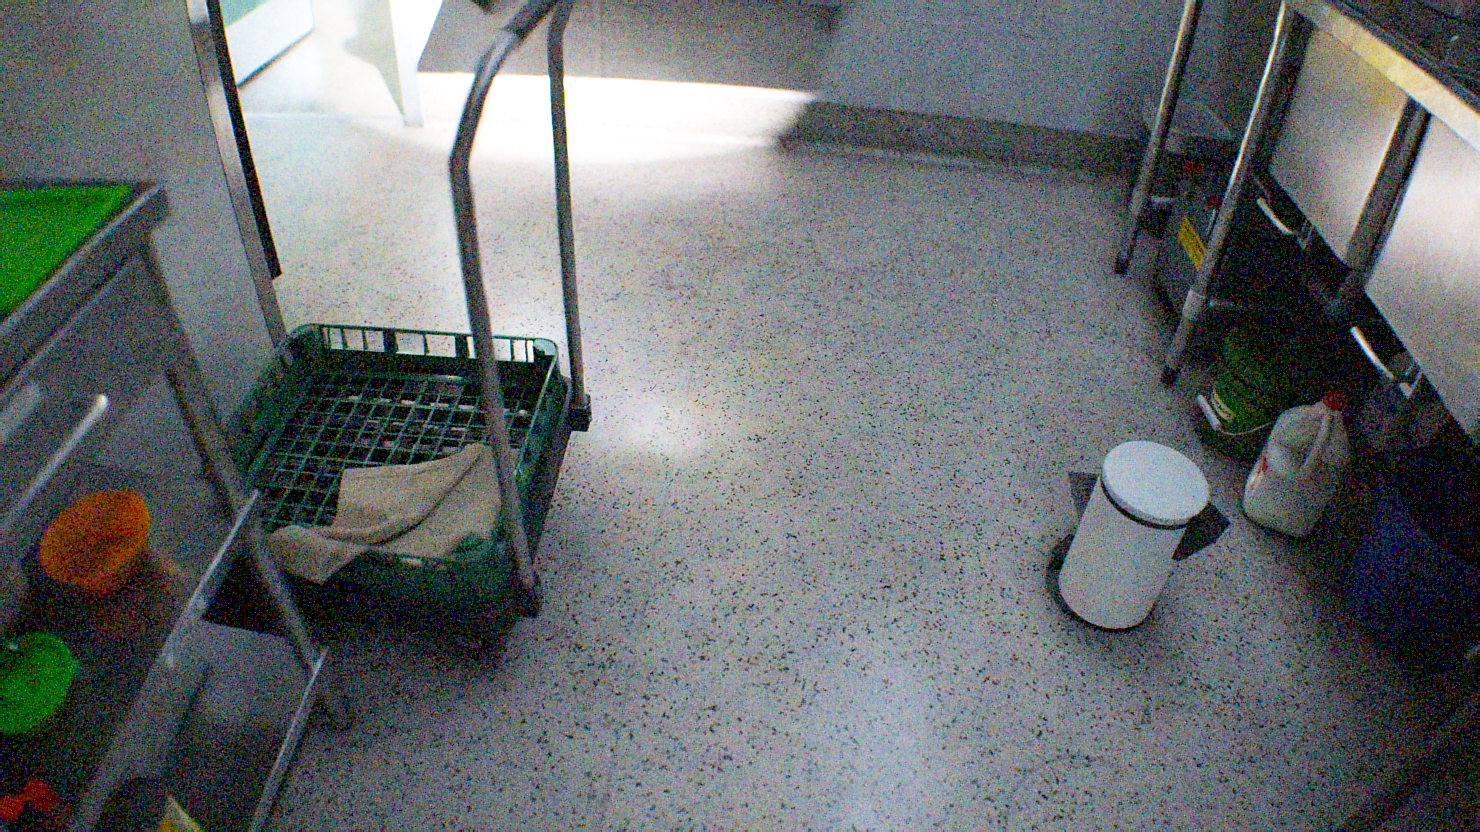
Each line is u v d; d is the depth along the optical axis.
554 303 2.082
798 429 1.787
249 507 0.930
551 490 1.448
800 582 1.490
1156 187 2.439
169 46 1.204
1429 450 1.425
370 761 1.178
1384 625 1.374
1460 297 1.018
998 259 2.341
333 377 1.572
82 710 0.706
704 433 1.764
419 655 1.328
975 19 2.518
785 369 1.933
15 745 0.663
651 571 1.492
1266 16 2.403
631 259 2.245
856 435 1.781
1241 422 1.722
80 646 0.759
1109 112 2.649
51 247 0.628
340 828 1.092
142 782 0.846
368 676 1.288
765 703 1.306
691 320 2.055
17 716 0.647
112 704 0.716
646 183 2.569
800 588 1.481
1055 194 2.668
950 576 1.512
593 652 1.359
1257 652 1.389
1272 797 1.176
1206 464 1.756
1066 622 1.440
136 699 0.725
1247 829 1.138
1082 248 2.418
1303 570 1.533
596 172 2.612
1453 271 1.035
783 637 1.402
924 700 1.319
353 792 1.137
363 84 3.143
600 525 1.565
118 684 0.734
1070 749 1.253
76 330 0.623
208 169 1.359
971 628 1.428
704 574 1.494
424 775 1.171
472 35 2.651
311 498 1.367
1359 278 1.634
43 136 0.971
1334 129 1.345
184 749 0.984
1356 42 1.196
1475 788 1.155
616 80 2.720
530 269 2.190
